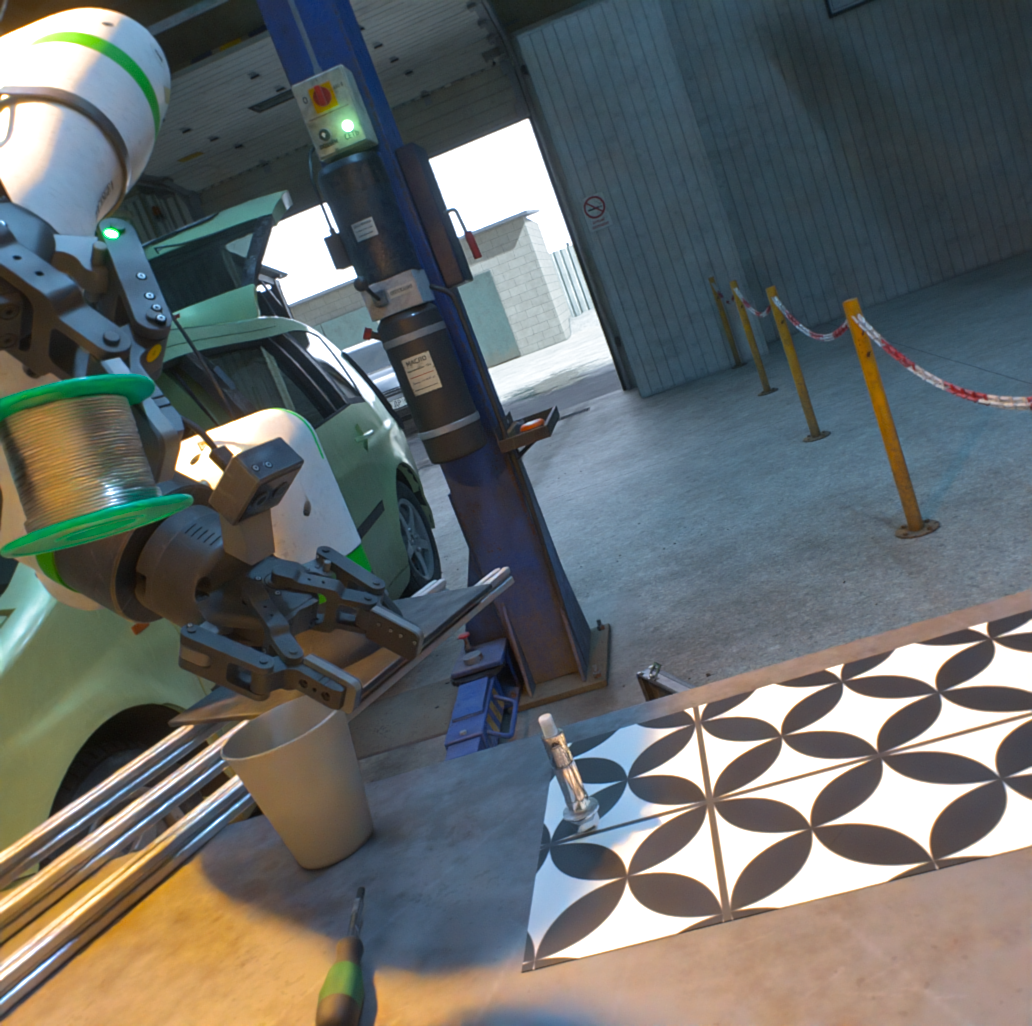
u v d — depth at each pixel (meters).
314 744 0.595
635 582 3.613
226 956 0.558
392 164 2.626
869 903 0.412
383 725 3.047
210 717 0.926
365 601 0.615
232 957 0.555
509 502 2.824
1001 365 4.774
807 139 8.287
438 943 0.496
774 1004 0.379
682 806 0.534
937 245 8.387
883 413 2.989
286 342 4.034
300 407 11.639
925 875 0.416
